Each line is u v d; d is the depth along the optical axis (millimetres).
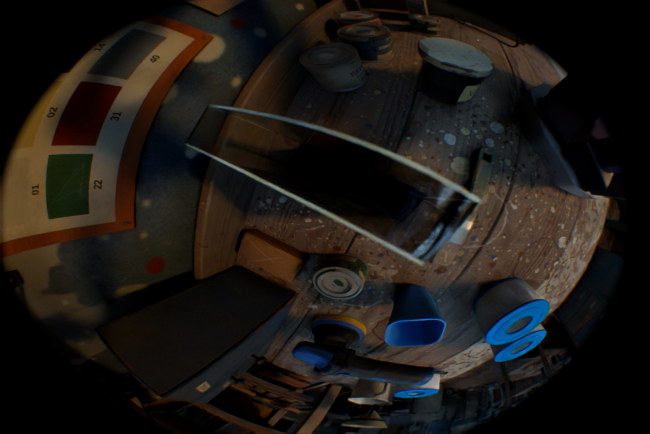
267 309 241
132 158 135
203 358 119
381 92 192
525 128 119
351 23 105
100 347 89
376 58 162
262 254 280
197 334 152
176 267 276
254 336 192
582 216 90
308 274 292
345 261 232
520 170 146
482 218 184
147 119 122
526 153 134
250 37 120
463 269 207
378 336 270
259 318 217
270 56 146
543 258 143
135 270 195
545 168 123
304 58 146
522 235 160
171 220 236
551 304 121
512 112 122
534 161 131
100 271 135
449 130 176
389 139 209
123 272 174
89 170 92
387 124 205
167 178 200
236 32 95
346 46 122
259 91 176
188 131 186
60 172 58
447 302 217
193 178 240
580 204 91
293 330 340
